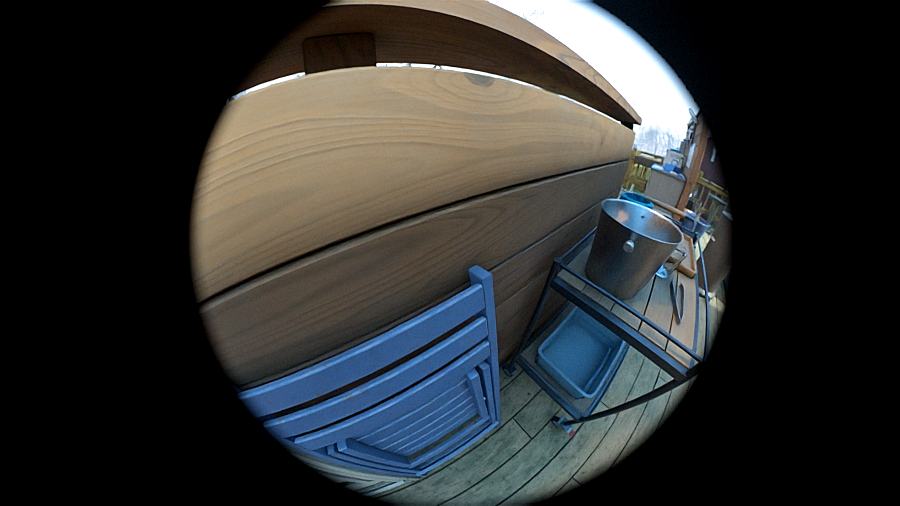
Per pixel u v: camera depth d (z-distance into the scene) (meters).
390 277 0.202
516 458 0.514
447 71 0.131
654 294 0.330
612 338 0.646
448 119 0.156
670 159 1.778
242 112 0.061
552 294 0.729
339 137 0.113
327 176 0.121
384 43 0.118
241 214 0.088
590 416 0.413
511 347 0.771
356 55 0.097
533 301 0.595
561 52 0.160
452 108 0.152
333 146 0.113
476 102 0.161
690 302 0.280
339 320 0.184
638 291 0.316
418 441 0.362
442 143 0.165
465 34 0.118
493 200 0.243
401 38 0.114
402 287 0.220
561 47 0.156
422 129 0.147
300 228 0.123
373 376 0.272
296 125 0.091
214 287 0.083
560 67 0.182
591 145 0.352
